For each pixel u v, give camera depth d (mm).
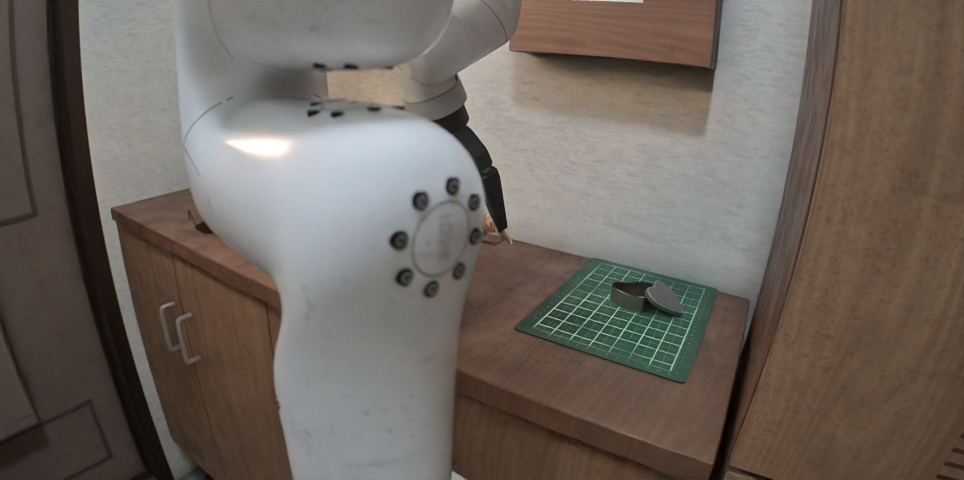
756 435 386
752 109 661
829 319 331
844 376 332
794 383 357
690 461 418
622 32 662
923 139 262
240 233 213
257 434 914
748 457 394
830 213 313
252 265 777
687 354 578
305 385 208
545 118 847
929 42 242
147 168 1181
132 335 1232
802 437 362
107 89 1034
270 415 852
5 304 991
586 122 810
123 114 1087
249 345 816
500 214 687
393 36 173
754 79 646
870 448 329
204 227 889
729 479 409
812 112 417
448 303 213
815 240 324
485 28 491
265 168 193
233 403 934
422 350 212
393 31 172
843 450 343
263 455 931
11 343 1015
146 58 1098
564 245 896
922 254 280
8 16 845
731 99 674
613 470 479
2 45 855
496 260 845
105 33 988
